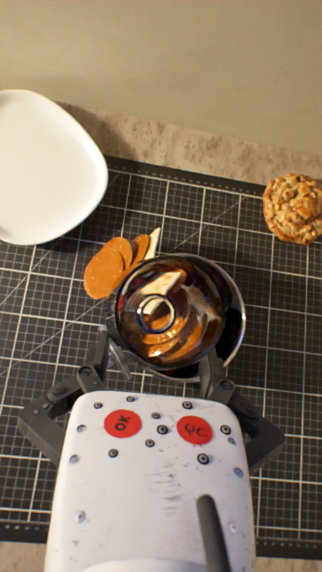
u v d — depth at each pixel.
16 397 0.401
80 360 0.419
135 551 0.144
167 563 0.132
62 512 0.158
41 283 0.430
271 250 0.484
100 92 0.463
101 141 0.483
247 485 0.181
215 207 0.485
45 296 0.428
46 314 0.424
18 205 0.437
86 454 0.181
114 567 0.132
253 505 0.414
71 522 0.154
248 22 0.345
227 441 0.199
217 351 0.437
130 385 0.421
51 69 0.436
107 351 0.272
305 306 0.475
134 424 0.199
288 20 0.338
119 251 0.423
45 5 0.356
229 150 0.510
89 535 0.149
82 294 0.435
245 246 0.480
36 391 0.405
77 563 0.141
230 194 0.492
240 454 0.195
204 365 0.278
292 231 0.483
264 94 0.430
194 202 0.482
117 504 0.160
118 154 0.483
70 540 0.148
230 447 0.196
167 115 0.489
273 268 0.479
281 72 0.397
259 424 0.233
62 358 0.416
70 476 0.172
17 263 0.431
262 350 0.454
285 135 0.498
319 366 0.461
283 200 0.485
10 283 0.425
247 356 0.449
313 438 0.441
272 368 0.451
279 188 0.490
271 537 0.410
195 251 0.468
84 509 0.158
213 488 0.173
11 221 0.431
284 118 0.466
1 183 0.440
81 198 0.450
